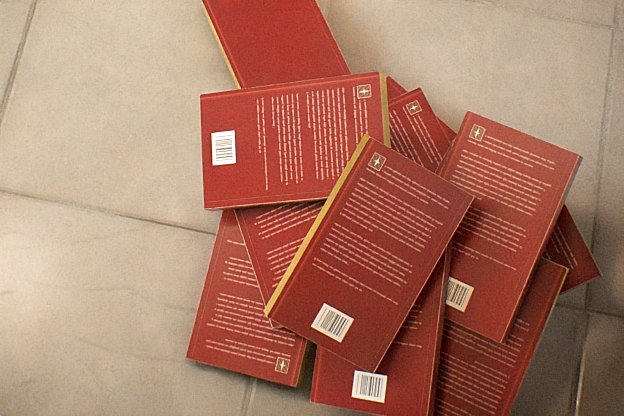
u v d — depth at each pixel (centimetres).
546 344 119.6
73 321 120.0
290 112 115.2
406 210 108.8
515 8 132.2
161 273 121.7
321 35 127.8
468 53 130.3
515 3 132.4
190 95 128.3
